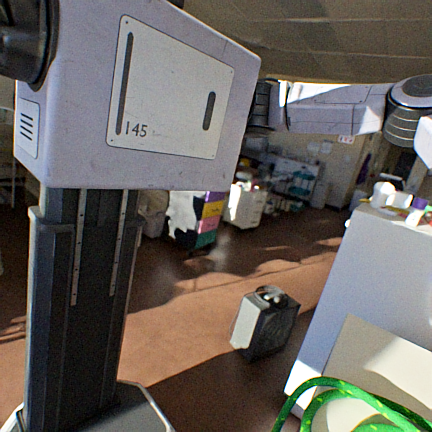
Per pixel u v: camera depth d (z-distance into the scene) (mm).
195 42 391
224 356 1474
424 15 3028
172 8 354
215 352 1487
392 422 372
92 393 759
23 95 373
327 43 4359
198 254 2614
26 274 1753
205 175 495
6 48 272
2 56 277
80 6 288
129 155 384
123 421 799
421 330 929
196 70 407
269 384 1363
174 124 414
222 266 2487
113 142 361
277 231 3906
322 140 6588
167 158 428
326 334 1107
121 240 651
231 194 3484
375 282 990
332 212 6329
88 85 320
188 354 1432
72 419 743
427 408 409
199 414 1139
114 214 621
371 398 369
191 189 486
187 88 407
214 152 488
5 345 1240
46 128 311
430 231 923
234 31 4775
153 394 1178
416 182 5678
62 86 303
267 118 567
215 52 419
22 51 279
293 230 4141
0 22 261
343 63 5065
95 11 299
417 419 373
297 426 1183
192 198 2408
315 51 4811
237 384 1322
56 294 588
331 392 381
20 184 3268
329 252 3533
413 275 925
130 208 644
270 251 3104
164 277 2095
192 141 447
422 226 988
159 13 344
